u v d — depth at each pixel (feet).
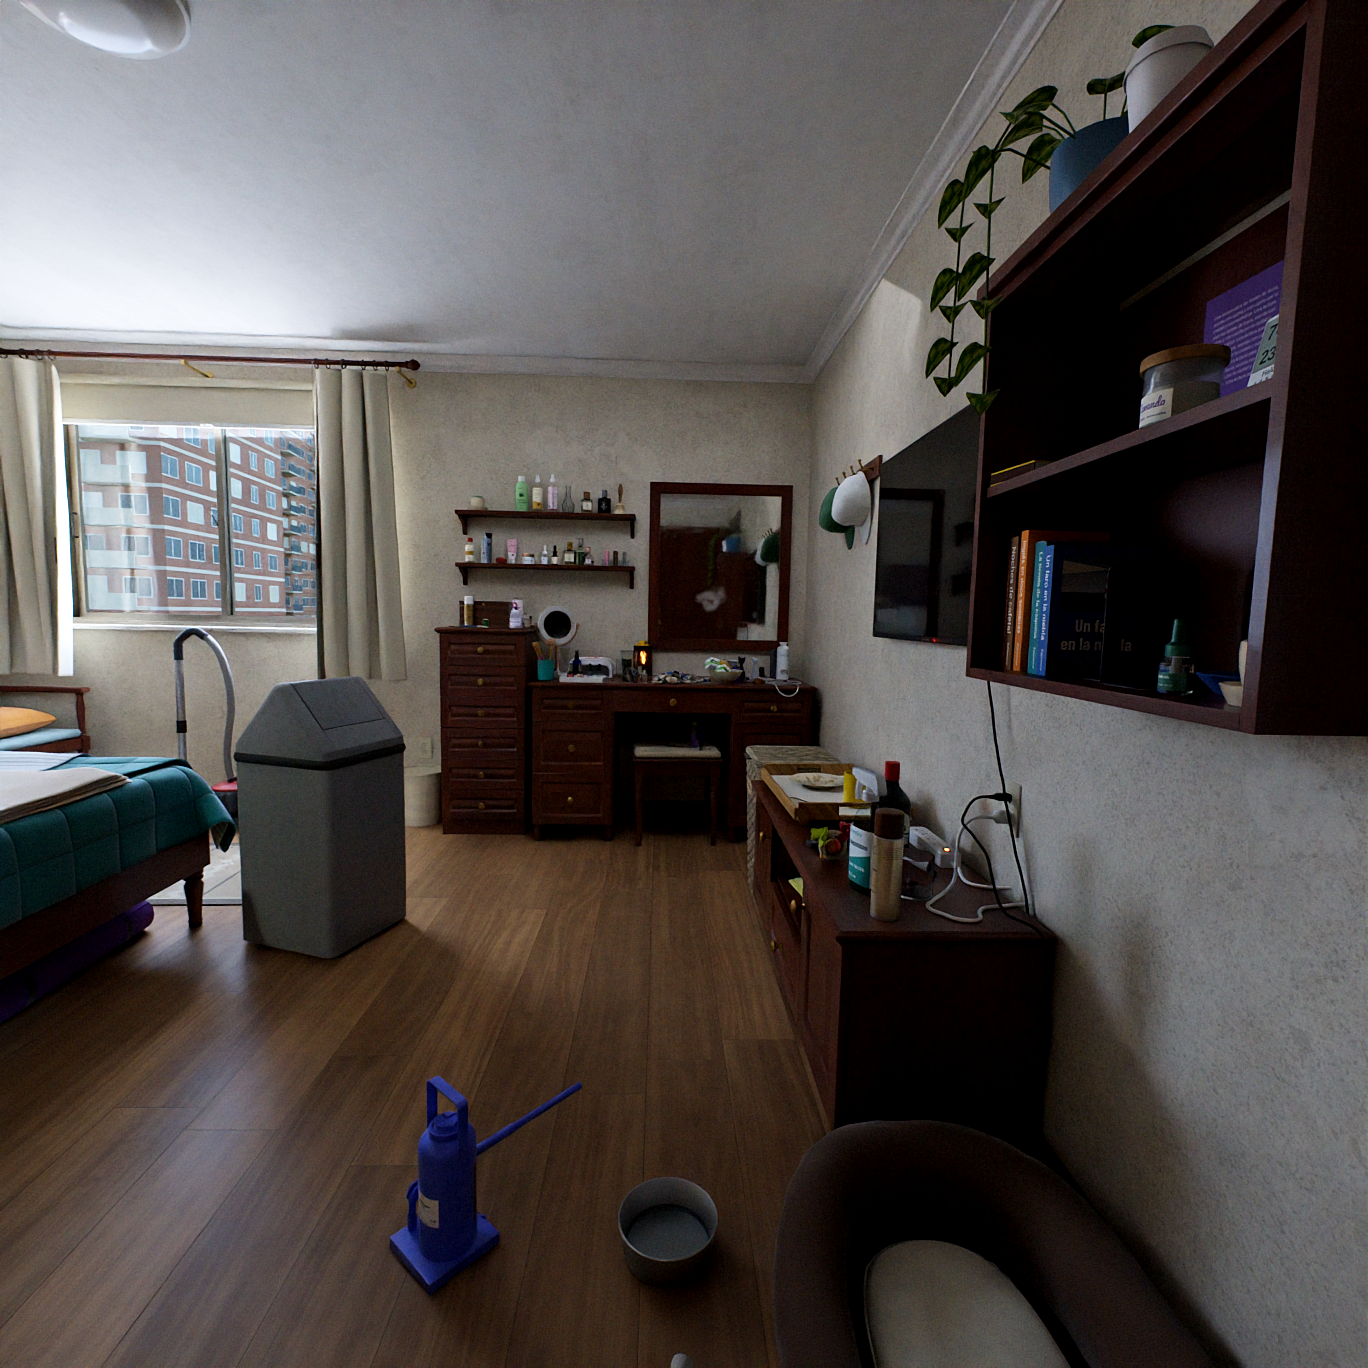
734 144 6.304
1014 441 3.977
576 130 6.163
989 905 4.705
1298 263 2.011
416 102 5.863
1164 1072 3.485
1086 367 3.951
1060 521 4.029
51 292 9.599
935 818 6.404
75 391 11.573
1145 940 3.636
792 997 5.899
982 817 5.016
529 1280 3.776
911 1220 4.062
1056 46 4.617
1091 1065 4.065
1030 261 3.477
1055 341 3.932
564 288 9.170
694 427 12.004
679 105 5.836
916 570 6.434
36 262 8.759
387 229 7.833
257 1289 3.695
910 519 6.612
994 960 4.403
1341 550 2.088
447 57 5.379
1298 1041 2.764
